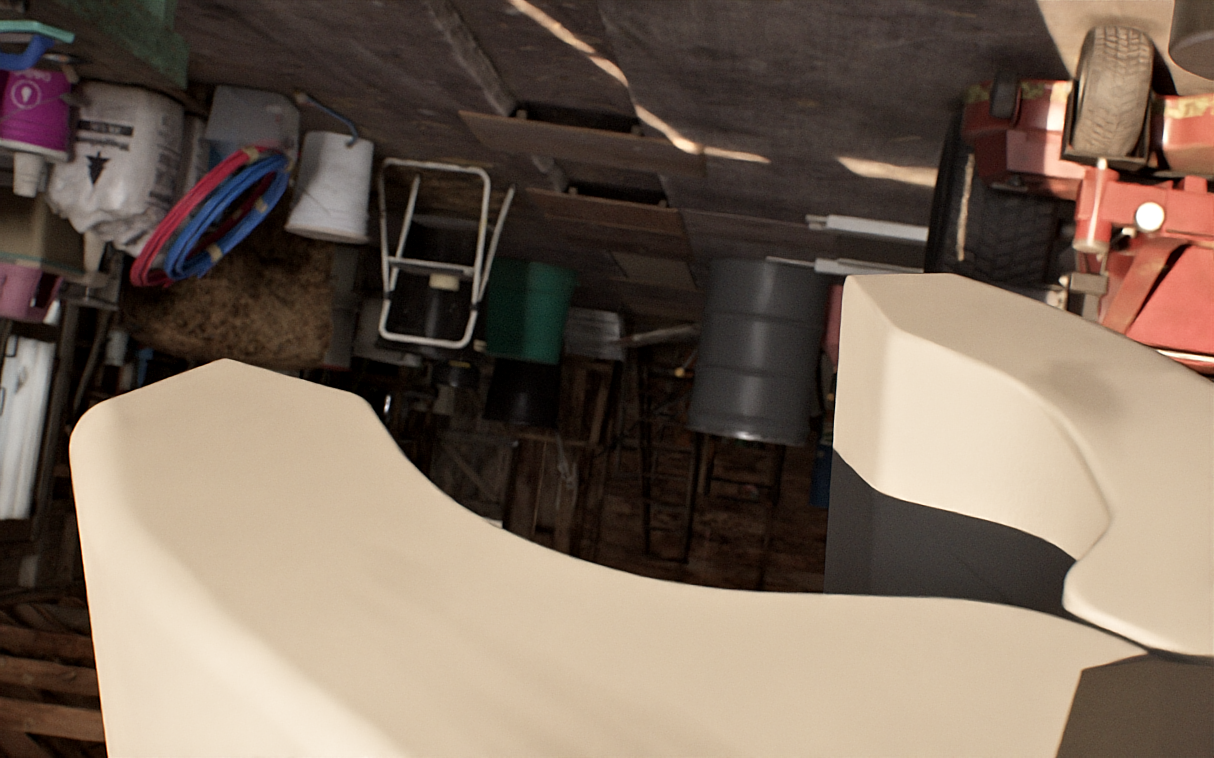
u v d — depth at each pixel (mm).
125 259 12219
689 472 18557
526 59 6321
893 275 222
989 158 5005
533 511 23875
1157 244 4591
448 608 149
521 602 150
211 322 9704
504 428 18346
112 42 4753
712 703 139
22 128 6691
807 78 5634
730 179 7752
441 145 7990
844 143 6588
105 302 8326
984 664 143
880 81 5531
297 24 5954
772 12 4909
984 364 188
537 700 139
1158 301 5136
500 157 8079
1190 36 270
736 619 148
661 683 141
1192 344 5126
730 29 5162
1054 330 199
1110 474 166
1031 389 181
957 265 5444
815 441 18999
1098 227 4461
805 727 137
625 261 11531
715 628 147
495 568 154
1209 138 4757
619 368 19063
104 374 12564
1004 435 187
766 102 6077
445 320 10201
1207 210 4446
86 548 185
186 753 157
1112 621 148
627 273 12253
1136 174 5244
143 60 4957
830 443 14793
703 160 7338
